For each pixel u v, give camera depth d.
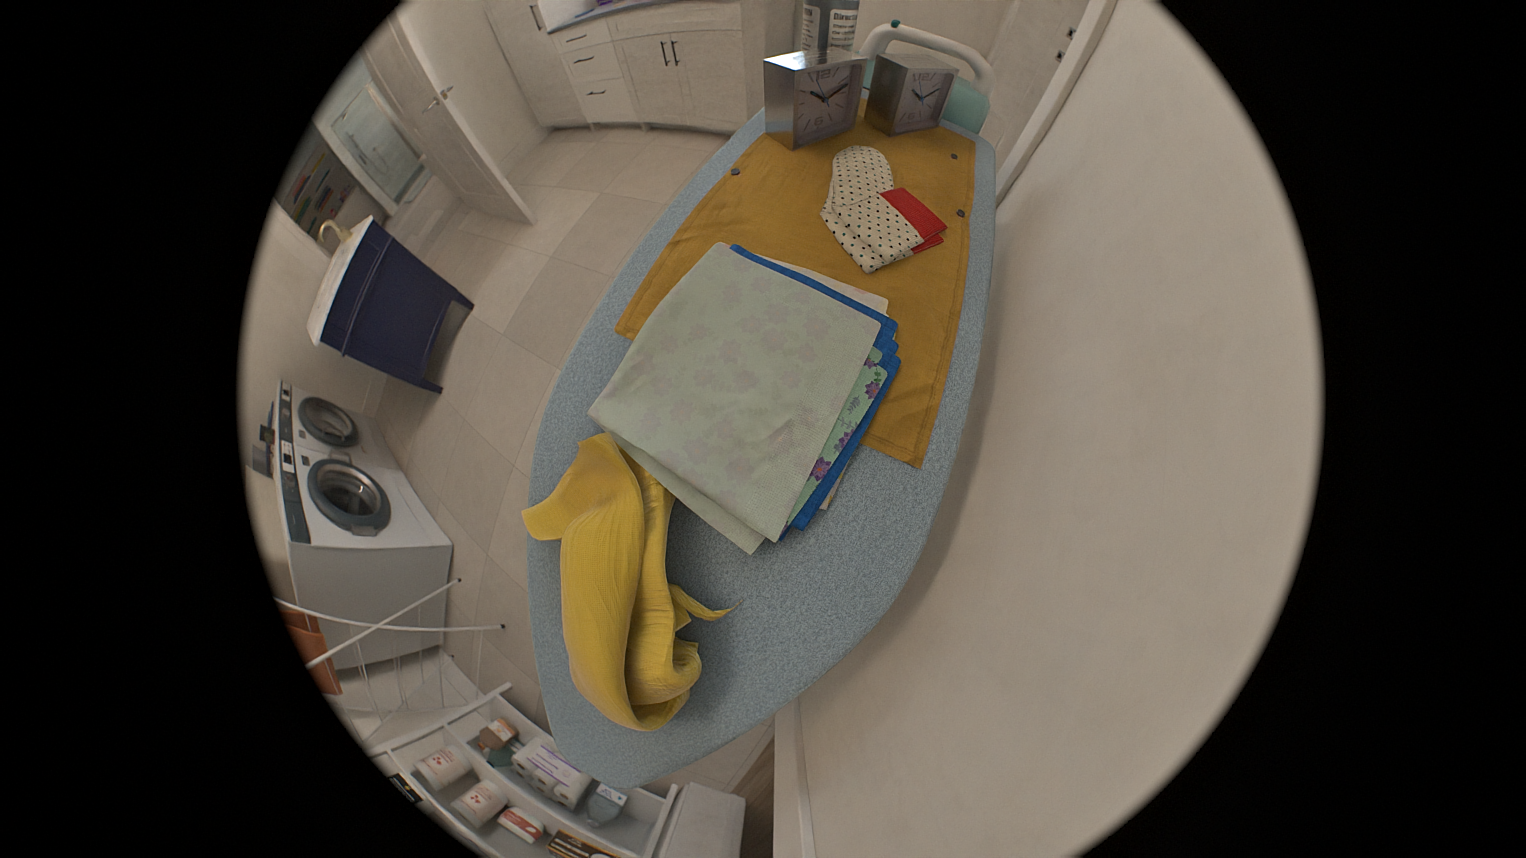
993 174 0.330
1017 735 0.097
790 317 0.249
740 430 0.230
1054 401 0.242
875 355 0.247
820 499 0.223
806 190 0.302
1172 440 0.099
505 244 1.372
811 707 0.405
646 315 0.265
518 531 1.011
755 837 0.604
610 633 0.145
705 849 0.354
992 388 0.379
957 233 0.293
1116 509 0.131
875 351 0.248
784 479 0.222
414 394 1.146
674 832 0.406
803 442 0.228
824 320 0.251
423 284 0.885
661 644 0.158
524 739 0.612
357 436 0.763
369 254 0.512
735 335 0.246
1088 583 0.127
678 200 0.300
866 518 0.227
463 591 0.910
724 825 0.515
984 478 0.321
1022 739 0.091
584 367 0.254
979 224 0.300
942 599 0.285
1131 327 0.155
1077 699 0.079
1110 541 0.125
